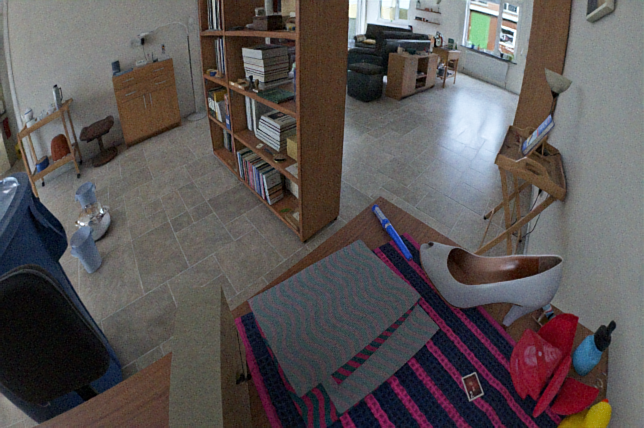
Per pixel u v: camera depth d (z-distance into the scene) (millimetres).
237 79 1697
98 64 2108
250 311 340
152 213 1688
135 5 2201
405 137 2825
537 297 234
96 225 1356
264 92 1431
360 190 2010
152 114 2628
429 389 248
